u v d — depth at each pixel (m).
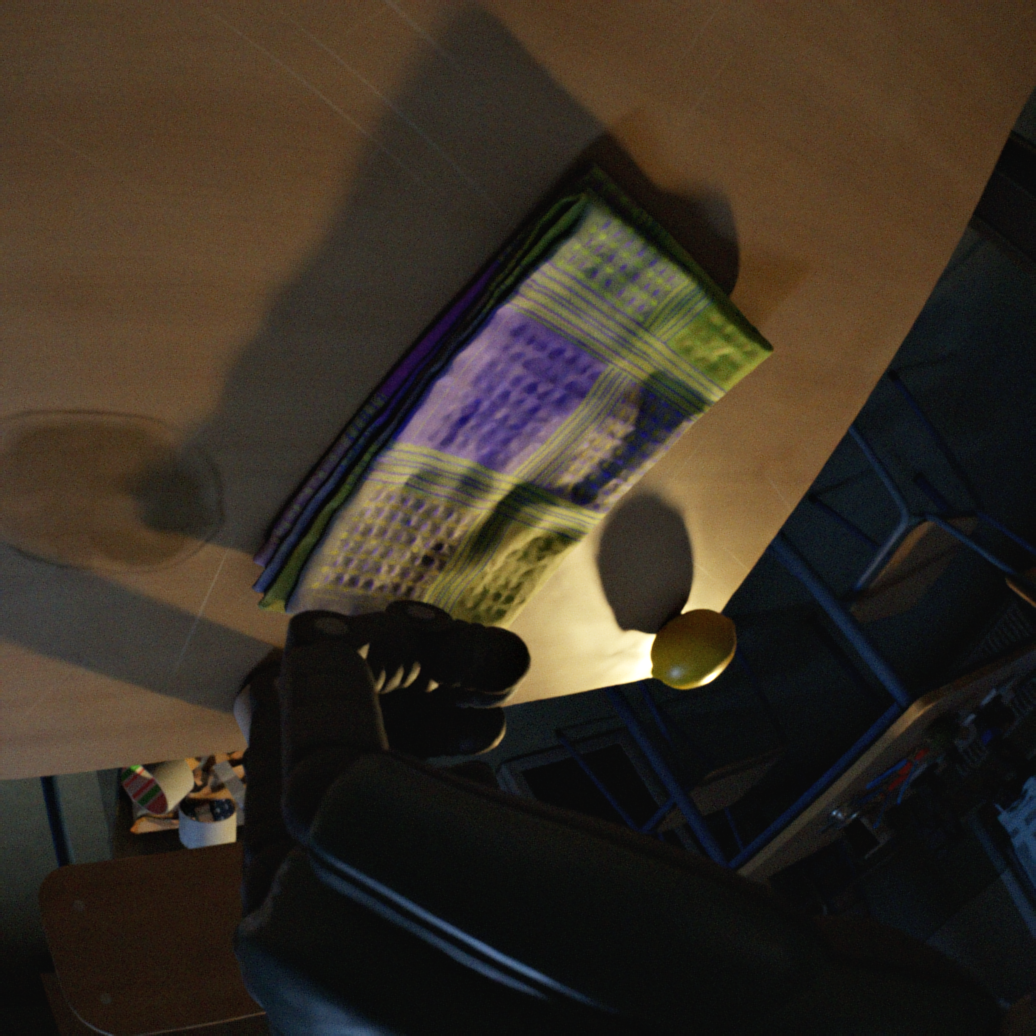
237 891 0.739
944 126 0.359
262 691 0.150
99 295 0.260
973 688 1.624
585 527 0.465
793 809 1.770
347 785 0.097
